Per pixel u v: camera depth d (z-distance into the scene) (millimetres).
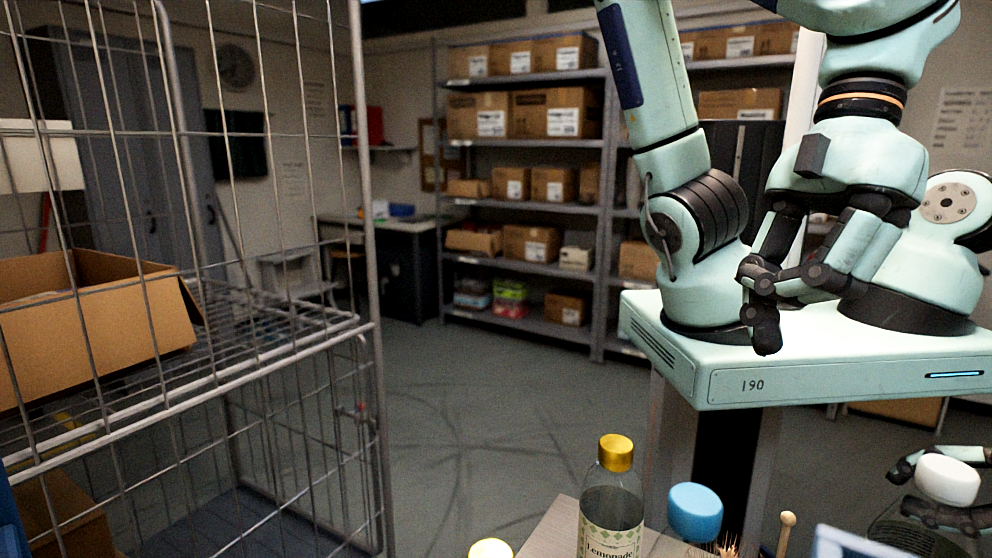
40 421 2304
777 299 411
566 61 2710
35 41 2148
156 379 2627
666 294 733
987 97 2155
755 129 875
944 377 692
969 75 2170
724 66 2252
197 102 2601
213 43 734
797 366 658
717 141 873
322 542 1402
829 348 681
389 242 3606
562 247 3232
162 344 827
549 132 2824
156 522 1698
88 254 988
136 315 800
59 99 2152
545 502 1803
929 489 321
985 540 1640
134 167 2396
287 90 3530
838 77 394
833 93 390
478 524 1697
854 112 377
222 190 3230
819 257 370
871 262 372
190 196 1376
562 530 554
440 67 3607
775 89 2245
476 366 2894
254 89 3320
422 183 3927
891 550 201
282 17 3420
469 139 3131
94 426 676
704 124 875
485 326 3524
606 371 2839
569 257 2934
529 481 1914
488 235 3213
